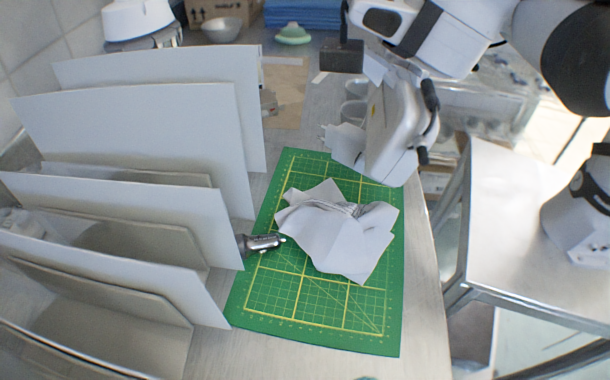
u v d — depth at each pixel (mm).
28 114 253
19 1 309
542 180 543
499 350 998
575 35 134
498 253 430
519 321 1071
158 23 379
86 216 258
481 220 476
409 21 212
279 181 402
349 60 262
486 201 504
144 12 361
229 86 221
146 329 263
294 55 684
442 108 1348
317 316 281
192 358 252
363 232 301
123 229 265
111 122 257
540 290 379
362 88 545
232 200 329
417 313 282
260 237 314
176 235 259
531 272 402
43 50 390
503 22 207
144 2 349
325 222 297
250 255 313
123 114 249
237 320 278
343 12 252
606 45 119
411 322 276
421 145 204
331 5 763
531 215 480
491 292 397
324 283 305
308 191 389
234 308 286
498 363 962
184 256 290
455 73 229
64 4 406
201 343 263
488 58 989
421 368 245
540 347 977
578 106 162
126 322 265
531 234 451
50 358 228
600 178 339
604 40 119
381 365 249
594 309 343
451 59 218
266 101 486
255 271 314
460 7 188
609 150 316
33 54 370
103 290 218
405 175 246
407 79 275
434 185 1261
